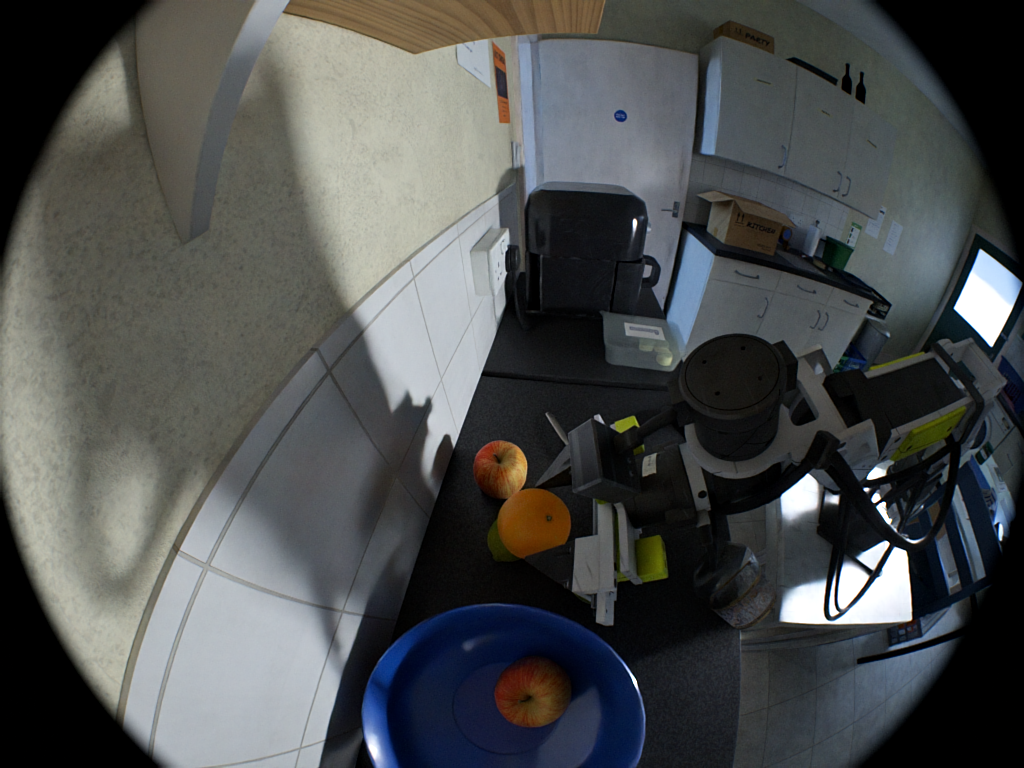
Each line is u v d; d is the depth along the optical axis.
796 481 0.108
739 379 0.122
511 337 0.680
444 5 0.106
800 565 0.268
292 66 0.087
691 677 0.188
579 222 0.543
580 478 0.158
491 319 0.639
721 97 0.852
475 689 0.209
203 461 0.095
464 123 0.363
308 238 0.156
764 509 1.079
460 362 0.467
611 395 0.529
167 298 0.072
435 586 0.306
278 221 0.128
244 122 0.080
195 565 0.073
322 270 0.175
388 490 0.272
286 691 0.096
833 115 0.595
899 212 0.804
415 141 0.252
